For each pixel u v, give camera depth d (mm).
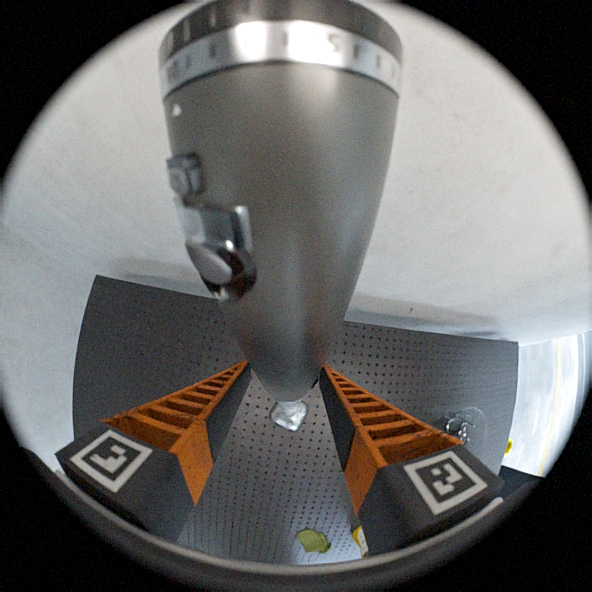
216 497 359
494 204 169
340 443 69
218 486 373
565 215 92
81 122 100
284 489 384
